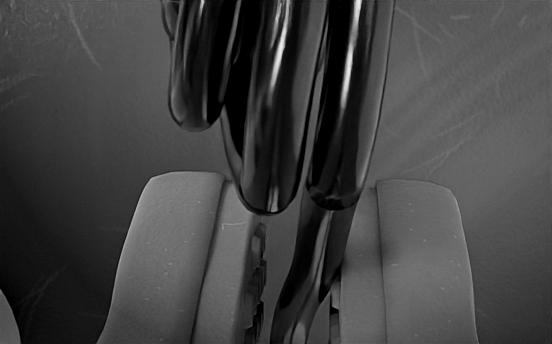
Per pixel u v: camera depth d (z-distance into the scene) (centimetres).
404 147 18.4
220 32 5.9
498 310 20.1
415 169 18.6
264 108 5.6
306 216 6.8
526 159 19.0
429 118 18.4
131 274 7.6
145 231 8.1
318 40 5.5
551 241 19.8
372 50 5.8
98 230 17.8
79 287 18.2
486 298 19.9
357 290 7.5
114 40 16.9
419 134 18.4
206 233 8.0
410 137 18.4
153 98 17.3
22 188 17.3
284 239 18.6
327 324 19.4
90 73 16.9
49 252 17.8
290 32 5.4
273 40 5.5
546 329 20.6
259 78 5.6
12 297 18.0
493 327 20.2
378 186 8.9
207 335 6.9
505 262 19.7
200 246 7.8
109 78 17.0
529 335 20.5
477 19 17.9
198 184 8.8
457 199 19.0
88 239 17.8
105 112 17.2
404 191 8.8
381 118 18.2
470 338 7.1
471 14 17.9
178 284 7.4
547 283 20.2
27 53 16.6
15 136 17.0
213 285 7.4
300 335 9.4
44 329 18.4
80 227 17.7
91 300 18.3
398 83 18.0
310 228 6.9
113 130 17.3
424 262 7.8
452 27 17.9
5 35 16.5
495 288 19.9
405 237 8.1
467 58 18.1
